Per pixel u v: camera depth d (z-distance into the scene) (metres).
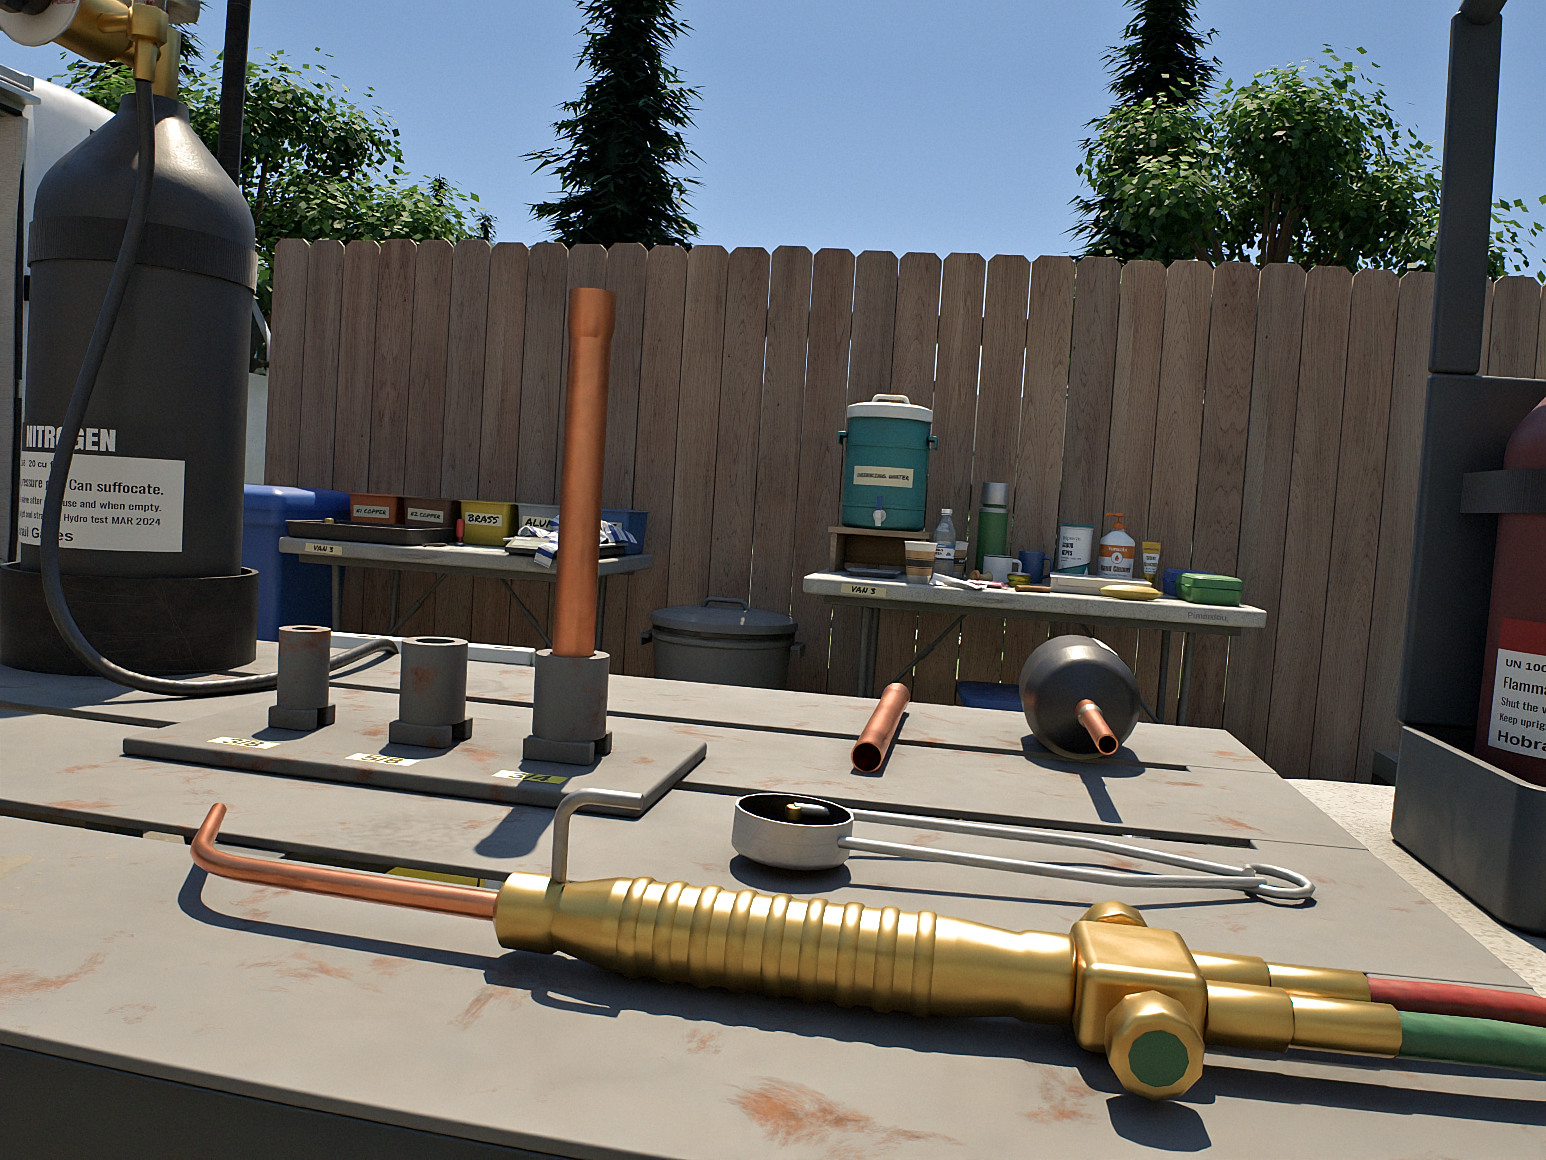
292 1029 0.253
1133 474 3.569
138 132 0.631
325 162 22.026
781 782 0.517
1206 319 3.507
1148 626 2.909
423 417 3.967
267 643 0.830
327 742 0.500
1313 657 3.505
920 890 0.380
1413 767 0.671
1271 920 0.368
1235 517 3.523
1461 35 0.671
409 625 4.016
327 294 4.006
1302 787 0.837
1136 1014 0.239
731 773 0.529
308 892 0.311
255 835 0.388
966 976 0.271
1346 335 3.439
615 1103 0.232
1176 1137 0.231
